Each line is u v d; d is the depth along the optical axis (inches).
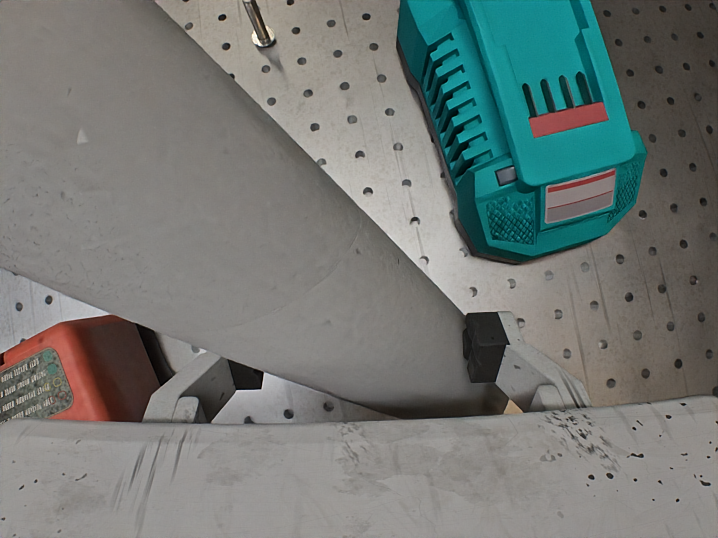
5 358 7.85
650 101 11.51
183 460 3.72
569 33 8.23
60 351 7.83
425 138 11.52
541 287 10.98
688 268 10.93
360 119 11.62
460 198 10.05
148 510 3.35
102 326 8.92
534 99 8.27
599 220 9.10
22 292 11.31
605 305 10.88
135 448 3.79
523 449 3.82
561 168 7.99
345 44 11.90
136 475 3.59
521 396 5.36
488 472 3.66
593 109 7.98
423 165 11.43
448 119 9.61
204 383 5.00
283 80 11.82
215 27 12.09
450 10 8.59
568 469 3.65
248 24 12.07
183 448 3.81
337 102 11.70
